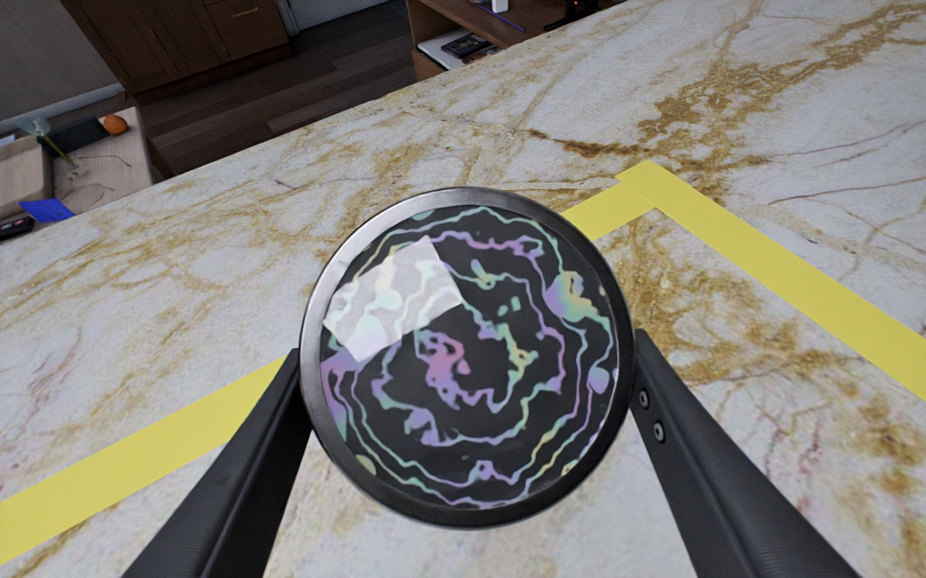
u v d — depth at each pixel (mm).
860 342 236
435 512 76
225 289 310
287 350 272
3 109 2340
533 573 188
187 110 2337
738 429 216
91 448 246
